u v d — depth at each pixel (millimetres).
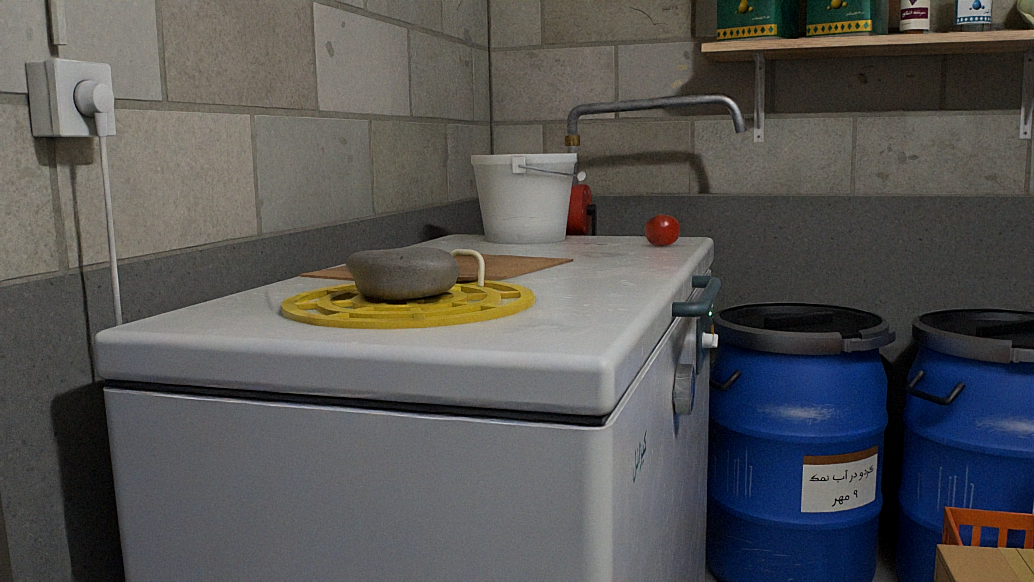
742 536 1965
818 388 1841
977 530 1636
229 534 914
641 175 2312
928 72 2068
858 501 1900
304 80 1485
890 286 2175
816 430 1850
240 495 901
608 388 768
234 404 884
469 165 2260
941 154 2089
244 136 1327
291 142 1454
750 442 1917
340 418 849
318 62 1527
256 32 1347
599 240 1715
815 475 1866
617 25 2264
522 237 1678
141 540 953
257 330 913
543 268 1327
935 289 2144
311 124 1513
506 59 2366
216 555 925
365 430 843
